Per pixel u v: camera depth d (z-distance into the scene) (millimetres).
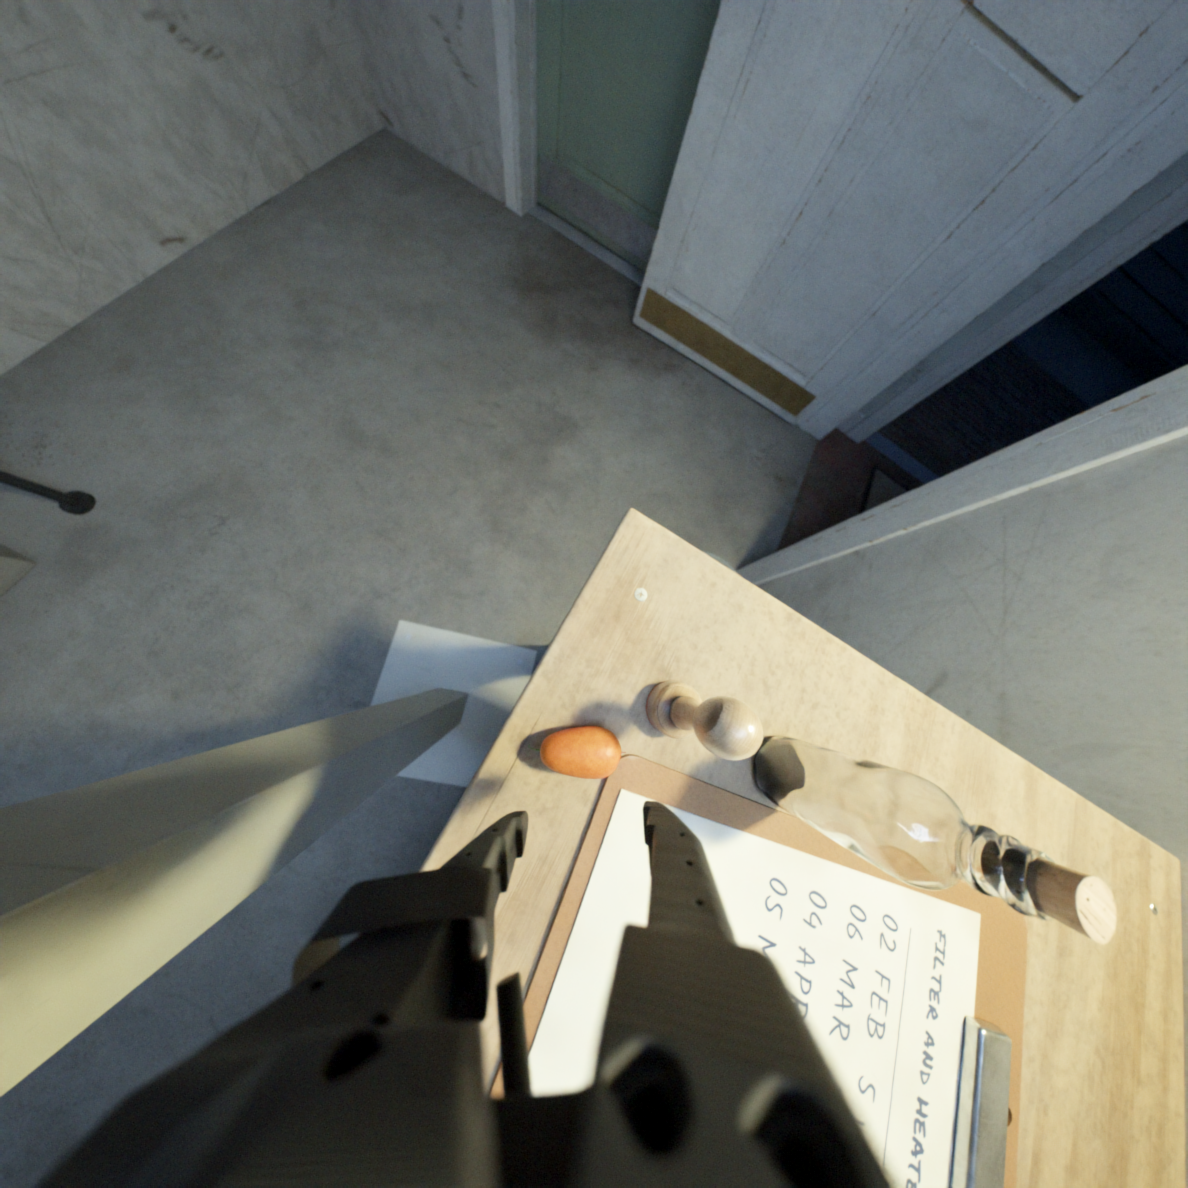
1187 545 282
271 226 1111
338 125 1186
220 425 947
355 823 826
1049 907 69
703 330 1249
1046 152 637
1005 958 166
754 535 1268
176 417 926
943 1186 136
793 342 1151
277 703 842
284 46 979
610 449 1210
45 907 122
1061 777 283
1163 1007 186
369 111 1241
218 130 957
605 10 895
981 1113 138
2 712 723
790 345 1164
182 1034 681
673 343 1348
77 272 876
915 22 588
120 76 784
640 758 148
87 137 788
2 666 739
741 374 1332
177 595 842
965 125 655
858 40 630
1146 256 1961
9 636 752
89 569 812
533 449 1144
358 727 414
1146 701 261
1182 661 255
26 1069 126
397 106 1228
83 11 707
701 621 171
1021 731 321
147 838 161
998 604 397
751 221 930
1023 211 708
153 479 883
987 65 594
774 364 1241
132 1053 659
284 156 1108
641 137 1079
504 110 1095
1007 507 445
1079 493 376
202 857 187
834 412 1321
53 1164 605
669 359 1364
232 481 924
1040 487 418
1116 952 186
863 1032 142
